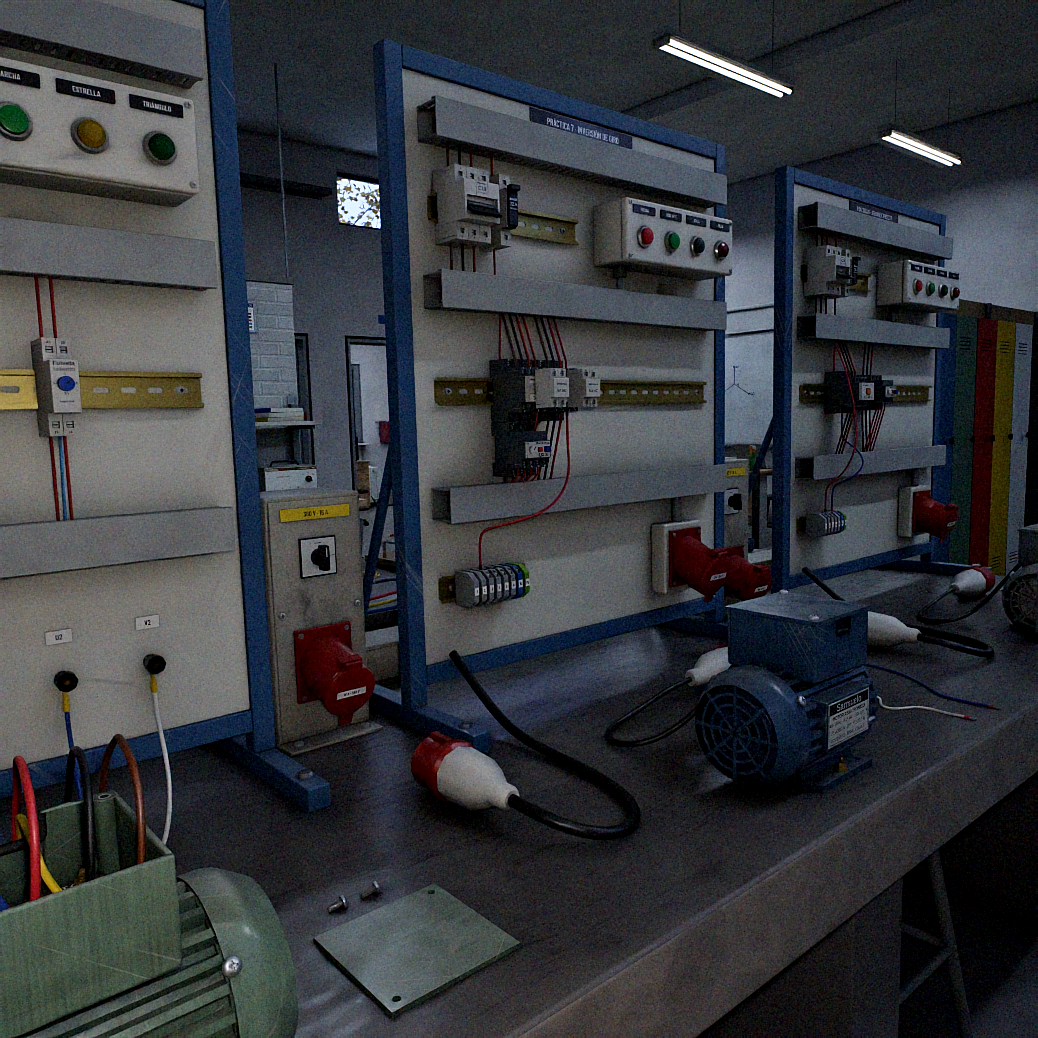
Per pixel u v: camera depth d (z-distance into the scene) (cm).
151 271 78.9
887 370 179.8
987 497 549.5
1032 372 584.3
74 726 81.0
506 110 109.2
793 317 155.3
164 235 83.1
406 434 102.5
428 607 106.9
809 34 575.0
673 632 150.6
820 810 81.4
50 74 70.1
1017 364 565.9
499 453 110.4
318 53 583.9
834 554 171.1
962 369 510.8
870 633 135.2
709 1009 66.1
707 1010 65.9
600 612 127.6
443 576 107.2
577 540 123.3
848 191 163.7
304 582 101.0
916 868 204.0
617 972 58.7
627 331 126.9
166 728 86.7
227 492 89.1
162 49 78.1
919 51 606.8
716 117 729.3
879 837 83.0
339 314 799.4
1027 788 183.2
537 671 129.2
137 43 76.7
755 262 923.7
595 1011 57.3
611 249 118.3
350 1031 53.3
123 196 78.8
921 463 184.7
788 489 157.7
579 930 63.2
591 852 74.6
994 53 613.6
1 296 74.6
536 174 113.2
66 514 77.0
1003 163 730.2
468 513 104.8
